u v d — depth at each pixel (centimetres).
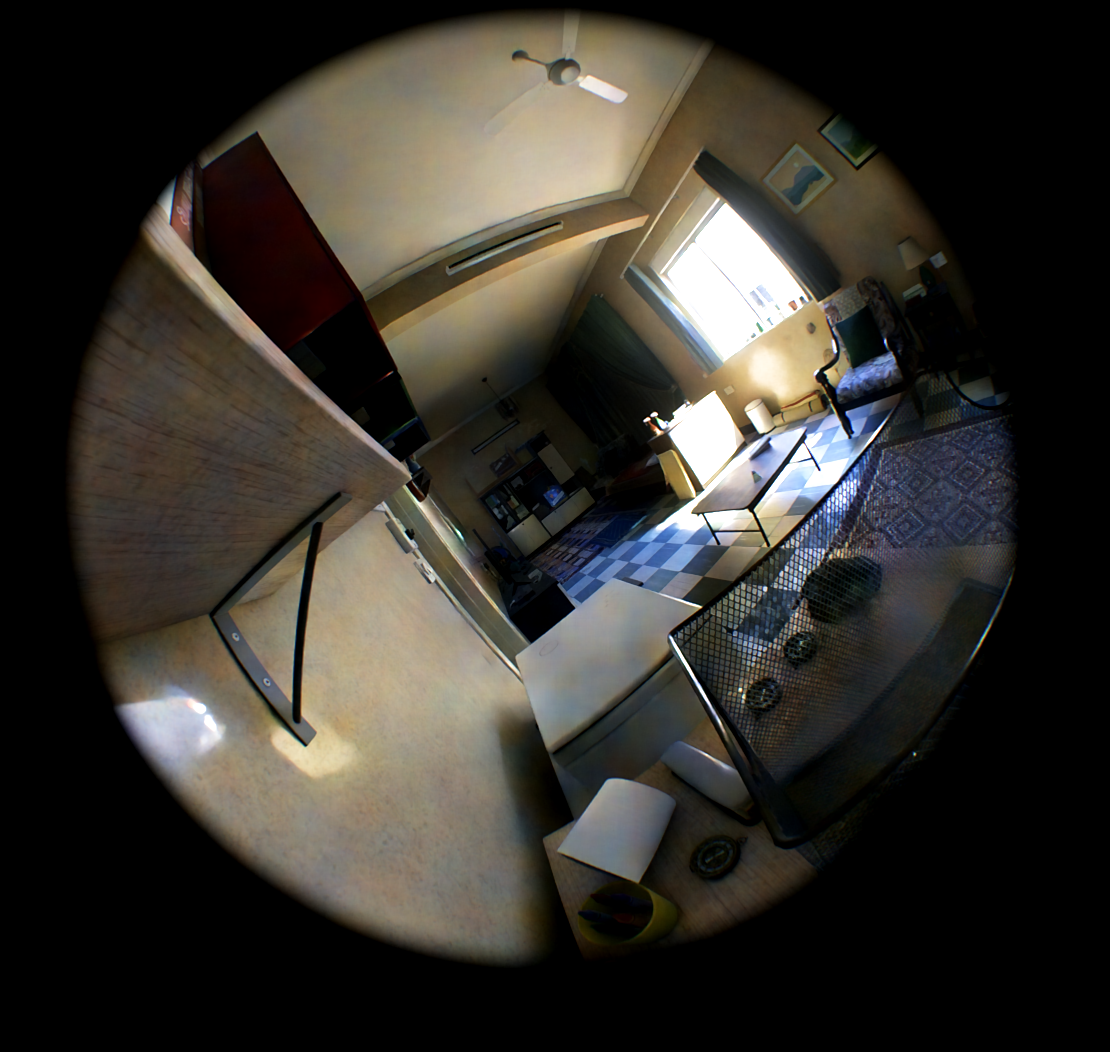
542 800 44.6
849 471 17.1
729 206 217.2
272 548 19.5
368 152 112.8
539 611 228.5
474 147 152.3
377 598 56.9
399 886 11.6
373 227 172.1
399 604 65.5
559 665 63.8
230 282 9.4
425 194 172.4
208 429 7.4
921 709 12.8
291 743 16.9
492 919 12.8
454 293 250.1
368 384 16.8
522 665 74.3
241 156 9.6
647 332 441.5
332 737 21.7
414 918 9.1
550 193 242.9
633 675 46.1
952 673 11.9
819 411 265.9
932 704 12.0
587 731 42.7
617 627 63.1
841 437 200.2
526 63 92.7
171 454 6.5
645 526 384.1
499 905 15.2
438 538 207.1
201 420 6.9
